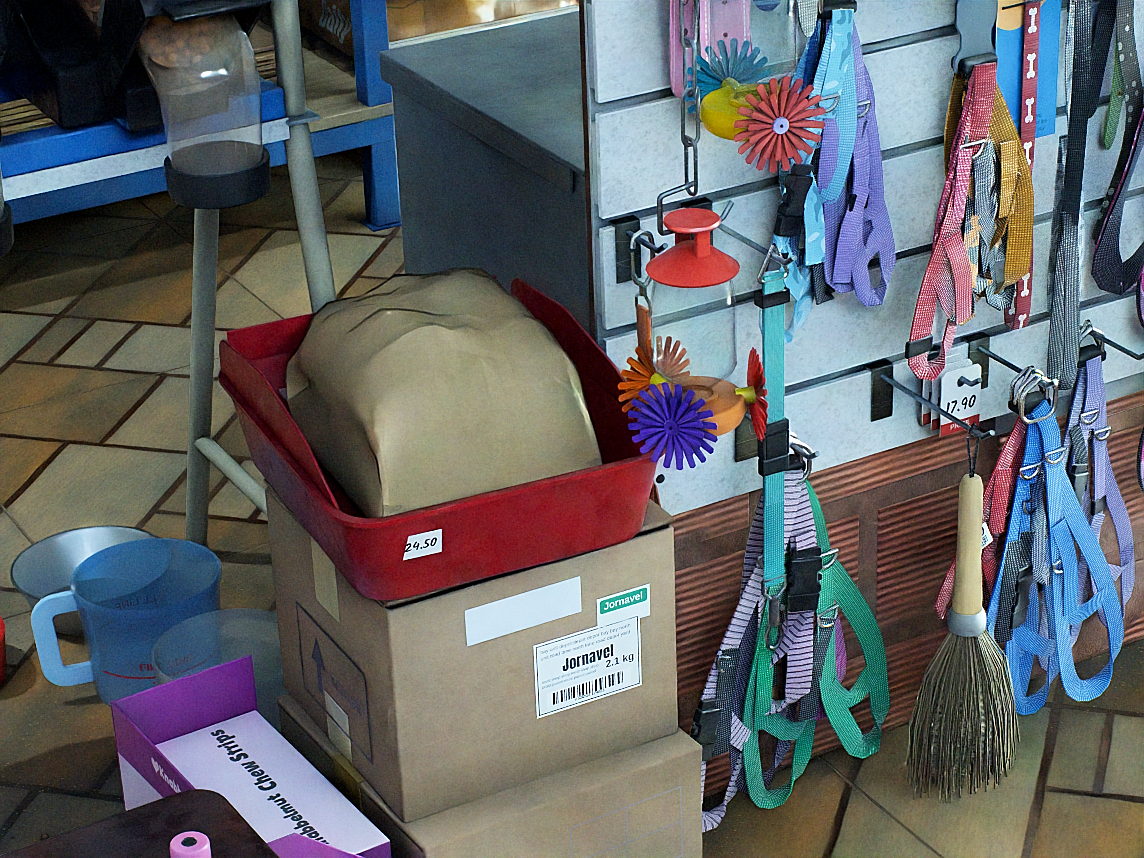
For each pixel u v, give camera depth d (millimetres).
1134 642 2787
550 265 2497
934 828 2499
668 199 2213
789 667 2380
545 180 2461
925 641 2623
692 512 2410
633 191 2192
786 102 1940
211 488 3178
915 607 2599
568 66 2642
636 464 2095
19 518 3126
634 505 2128
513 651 2159
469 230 2636
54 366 3510
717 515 2426
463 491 2108
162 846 1996
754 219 2266
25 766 2648
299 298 3685
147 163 2356
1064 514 2478
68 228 3953
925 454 2528
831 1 2156
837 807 2536
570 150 2426
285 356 2304
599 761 2245
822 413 2387
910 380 2426
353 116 3807
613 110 2155
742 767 2418
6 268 3821
